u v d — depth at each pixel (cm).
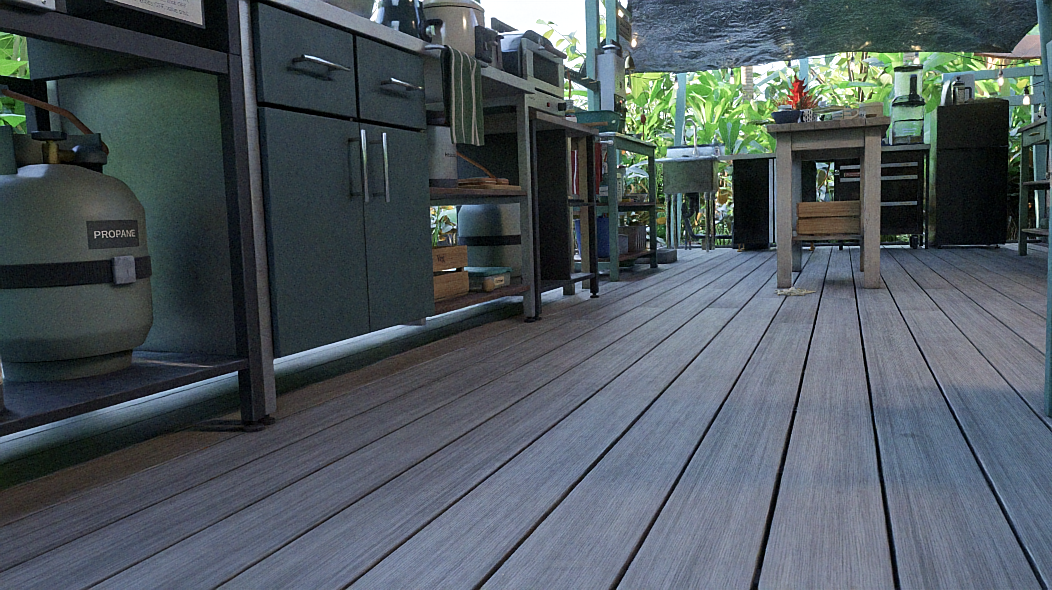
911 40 724.2
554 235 351.3
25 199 136.4
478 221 325.0
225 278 165.8
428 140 250.7
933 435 142.7
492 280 280.2
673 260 626.7
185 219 168.0
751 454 135.5
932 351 221.3
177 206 168.5
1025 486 116.2
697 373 202.9
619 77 594.3
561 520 109.4
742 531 103.7
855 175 681.4
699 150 778.4
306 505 118.8
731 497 115.9
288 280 169.2
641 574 92.5
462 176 364.5
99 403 127.6
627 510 112.2
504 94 301.0
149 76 167.7
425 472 132.0
